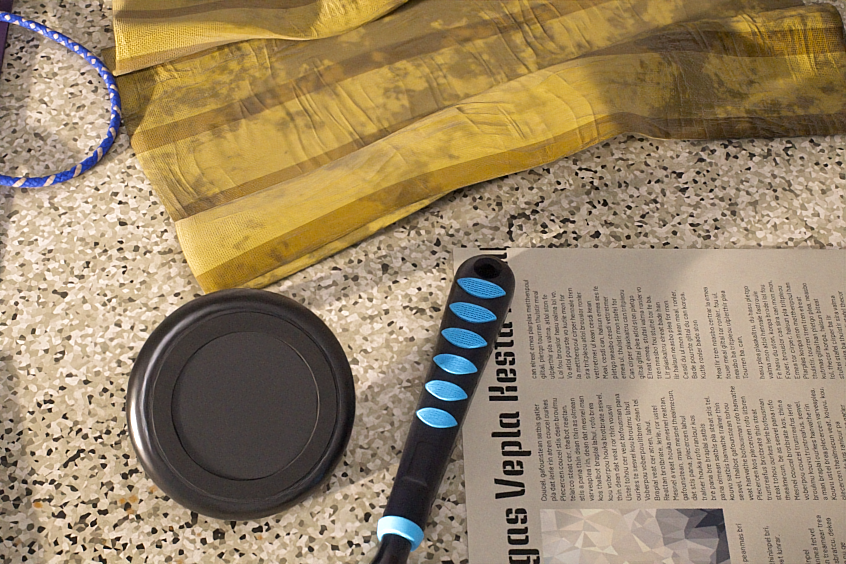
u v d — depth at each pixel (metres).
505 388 0.610
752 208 0.669
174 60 0.703
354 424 0.599
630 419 0.604
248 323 0.562
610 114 0.665
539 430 0.600
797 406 0.611
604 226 0.660
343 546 0.569
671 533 0.576
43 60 0.702
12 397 0.600
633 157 0.683
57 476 0.581
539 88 0.668
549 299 0.636
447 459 0.577
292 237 0.639
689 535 0.576
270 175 0.667
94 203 0.656
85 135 0.677
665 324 0.631
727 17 0.710
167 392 0.555
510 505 0.580
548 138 0.662
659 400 0.610
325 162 0.673
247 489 0.563
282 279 0.637
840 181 0.680
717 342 0.627
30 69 0.698
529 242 0.654
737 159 0.685
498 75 0.707
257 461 0.565
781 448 0.599
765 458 0.597
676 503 0.584
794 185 0.678
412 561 0.567
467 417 0.602
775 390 0.615
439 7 0.731
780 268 0.650
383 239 0.651
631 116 0.672
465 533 0.574
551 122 0.664
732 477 0.591
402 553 0.554
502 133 0.662
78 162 0.668
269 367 0.565
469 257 0.646
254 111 0.688
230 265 0.631
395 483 0.567
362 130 0.684
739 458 0.596
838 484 0.591
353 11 0.712
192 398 0.558
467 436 0.597
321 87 0.698
